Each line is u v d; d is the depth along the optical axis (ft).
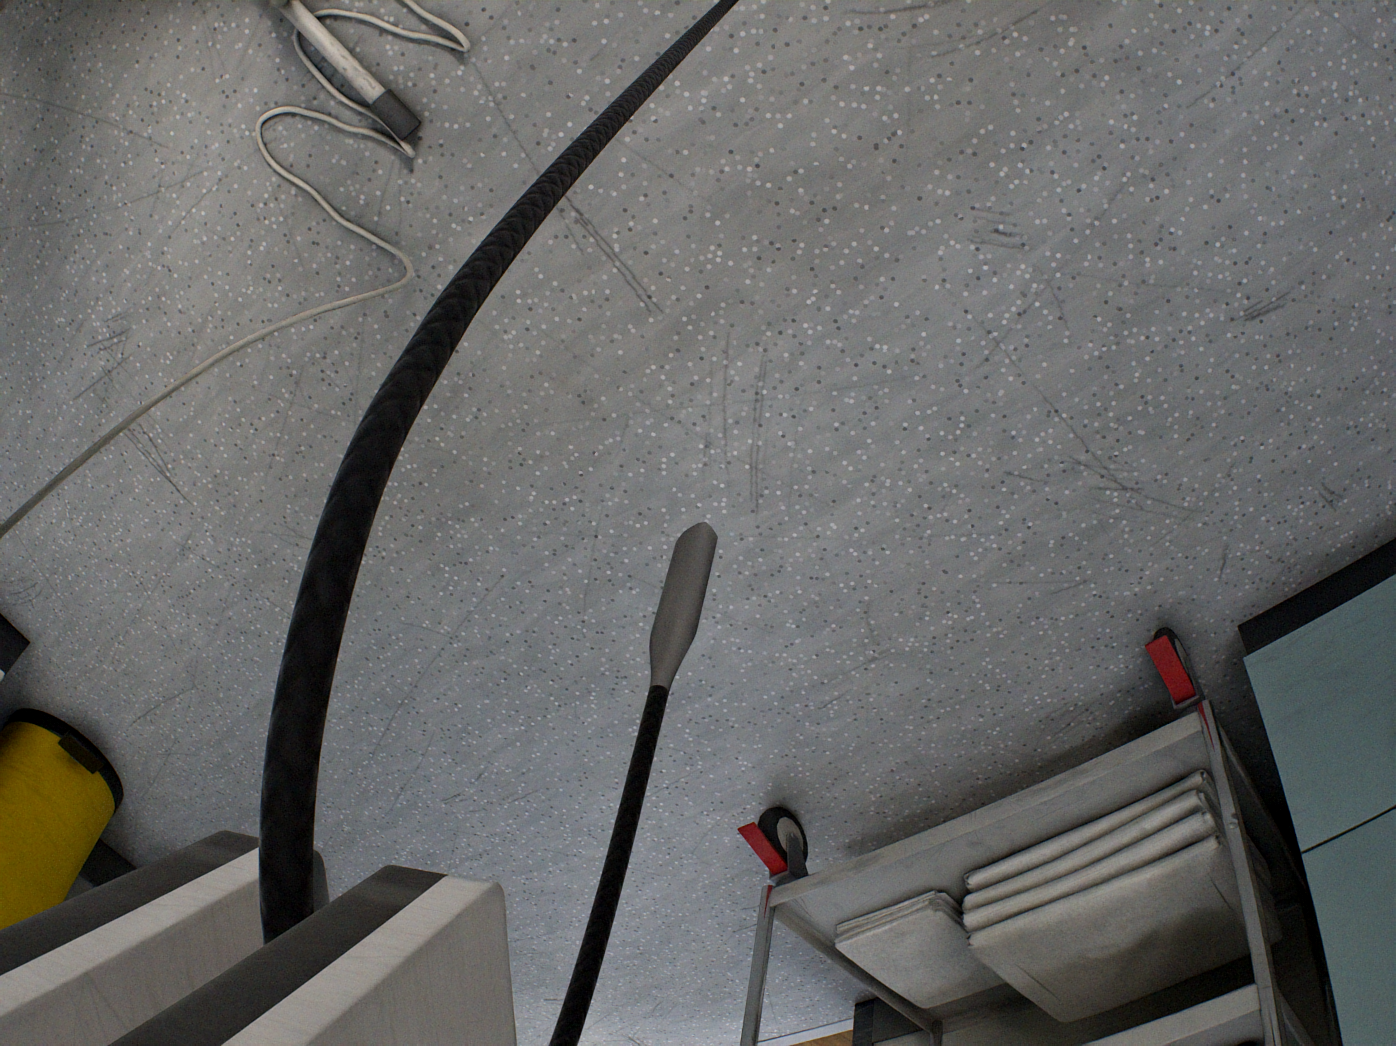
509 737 4.924
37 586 4.906
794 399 3.686
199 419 4.098
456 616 4.515
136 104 3.294
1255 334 3.251
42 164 3.467
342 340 3.790
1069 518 3.799
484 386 3.828
